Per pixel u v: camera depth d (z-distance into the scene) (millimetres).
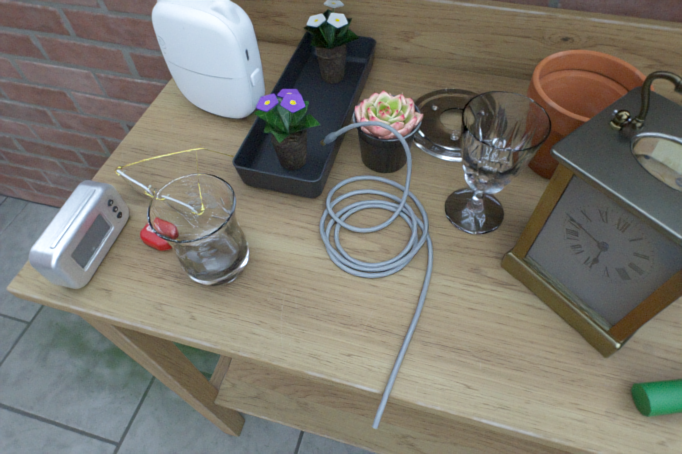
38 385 1272
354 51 681
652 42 571
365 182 551
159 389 1259
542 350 426
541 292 446
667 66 590
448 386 408
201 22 500
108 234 493
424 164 566
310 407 946
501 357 423
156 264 490
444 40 645
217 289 471
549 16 580
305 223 517
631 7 606
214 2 496
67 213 453
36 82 1087
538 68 491
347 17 657
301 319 449
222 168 570
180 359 767
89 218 458
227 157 581
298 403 951
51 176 1457
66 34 932
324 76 650
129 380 1274
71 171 1396
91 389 1262
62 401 1245
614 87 510
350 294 464
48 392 1260
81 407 1234
